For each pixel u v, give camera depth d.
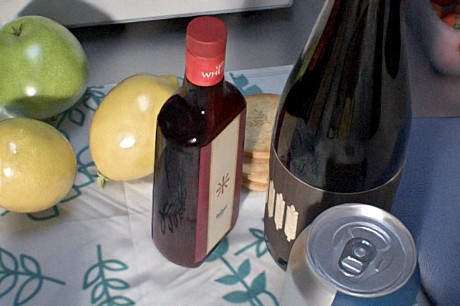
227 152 0.457
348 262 0.394
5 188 0.489
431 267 0.508
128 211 0.545
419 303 0.512
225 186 0.480
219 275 0.516
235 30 0.674
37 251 0.520
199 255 0.501
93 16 0.633
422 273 0.512
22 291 0.500
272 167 0.459
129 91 0.528
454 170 0.558
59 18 0.628
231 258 0.525
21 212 0.515
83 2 0.621
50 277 0.508
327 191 0.430
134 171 0.534
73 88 0.555
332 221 0.409
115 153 0.525
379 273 0.390
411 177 0.548
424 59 0.664
